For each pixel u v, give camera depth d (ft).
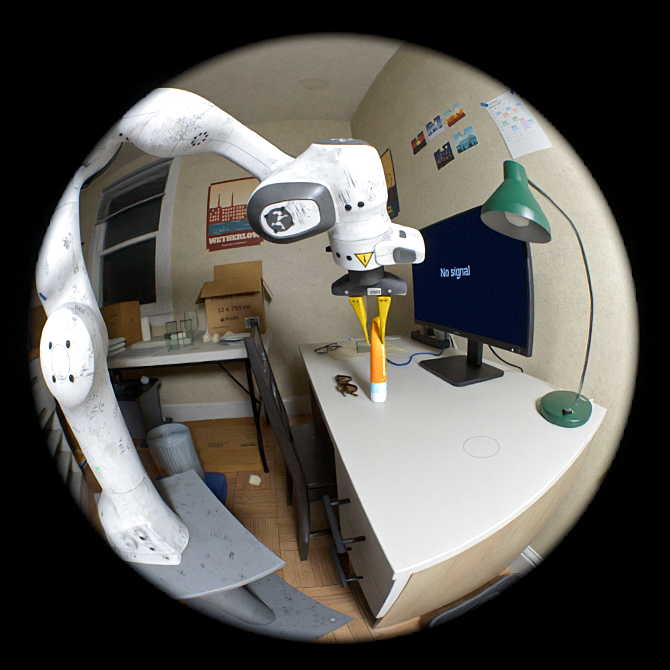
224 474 4.314
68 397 0.397
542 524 0.957
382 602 0.667
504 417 1.294
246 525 3.025
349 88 4.053
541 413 1.199
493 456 0.970
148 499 0.767
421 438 1.266
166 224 5.516
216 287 4.760
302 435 3.175
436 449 1.143
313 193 0.864
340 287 1.379
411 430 1.362
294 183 0.862
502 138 1.510
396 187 4.298
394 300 5.216
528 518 0.725
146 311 5.921
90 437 0.549
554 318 1.636
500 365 2.239
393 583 0.578
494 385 1.795
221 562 0.780
